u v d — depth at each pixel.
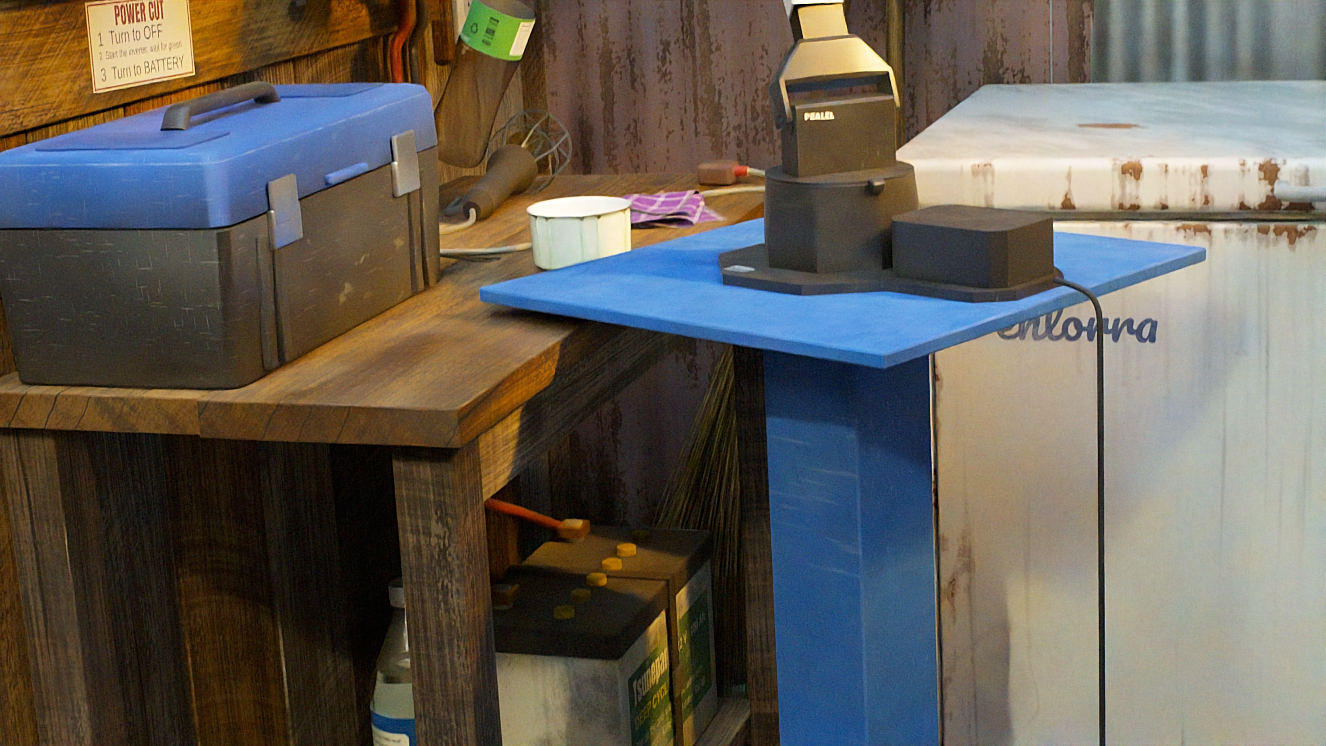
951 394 2.220
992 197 2.153
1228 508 2.165
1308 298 2.091
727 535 2.857
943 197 2.168
